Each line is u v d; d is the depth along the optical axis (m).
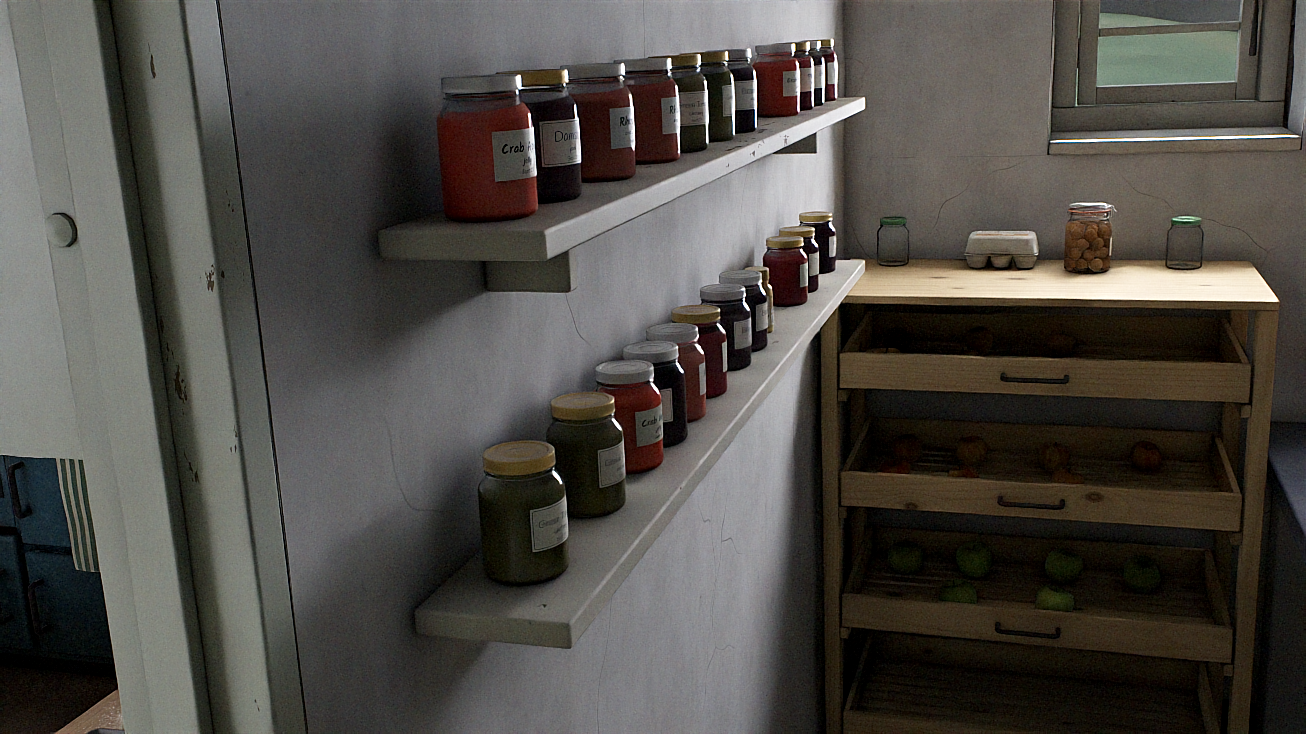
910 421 3.107
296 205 0.866
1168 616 2.818
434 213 1.032
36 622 3.691
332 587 0.923
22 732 3.540
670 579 1.752
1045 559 3.097
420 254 0.947
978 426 3.063
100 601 3.667
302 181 0.872
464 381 1.112
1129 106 3.062
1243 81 3.003
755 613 2.262
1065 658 3.144
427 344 1.043
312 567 0.897
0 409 1.094
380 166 0.969
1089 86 3.098
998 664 3.197
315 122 0.886
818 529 2.865
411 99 1.006
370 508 0.971
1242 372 2.480
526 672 1.266
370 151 0.954
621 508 1.224
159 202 0.781
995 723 2.969
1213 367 2.492
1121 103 3.088
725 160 1.402
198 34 0.757
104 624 3.684
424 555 1.054
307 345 0.884
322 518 0.908
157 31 0.752
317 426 0.898
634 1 1.525
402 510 1.018
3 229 1.047
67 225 0.799
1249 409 2.498
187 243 0.782
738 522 2.126
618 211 1.066
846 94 2.993
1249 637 2.606
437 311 1.057
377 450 0.977
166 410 0.813
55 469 3.595
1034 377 2.593
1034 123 2.894
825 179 2.806
